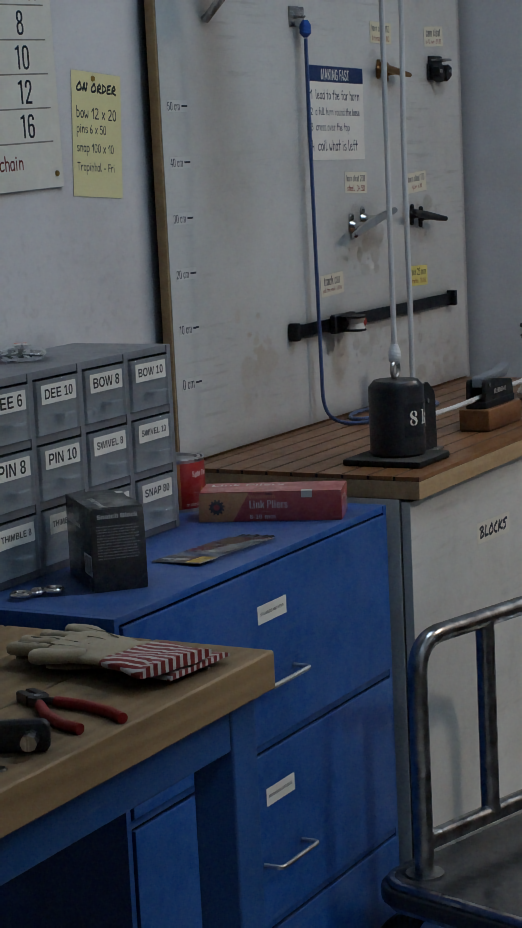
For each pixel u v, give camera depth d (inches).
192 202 138.56
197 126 138.78
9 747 79.43
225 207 142.69
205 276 140.54
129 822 102.24
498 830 130.49
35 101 123.54
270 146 148.33
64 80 126.66
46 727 79.23
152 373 120.65
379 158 165.17
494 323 185.72
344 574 123.18
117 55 132.00
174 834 106.01
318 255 155.97
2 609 103.72
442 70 172.94
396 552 131.05
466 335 186.76
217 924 94.62
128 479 119.10
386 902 122.52
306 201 153.81
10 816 75.57
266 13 147.01
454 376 180.97
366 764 127.07
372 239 164.56
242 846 93.63
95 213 130.38
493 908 117.25
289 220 151.45
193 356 139.48
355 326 156.75
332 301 158.44
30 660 90.88
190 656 89.22
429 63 173.00
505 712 146.69
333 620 122.06
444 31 176.06
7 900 106.88
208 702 88.69
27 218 123.65
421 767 121.62
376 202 164.97
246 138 145.04
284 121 150.14
